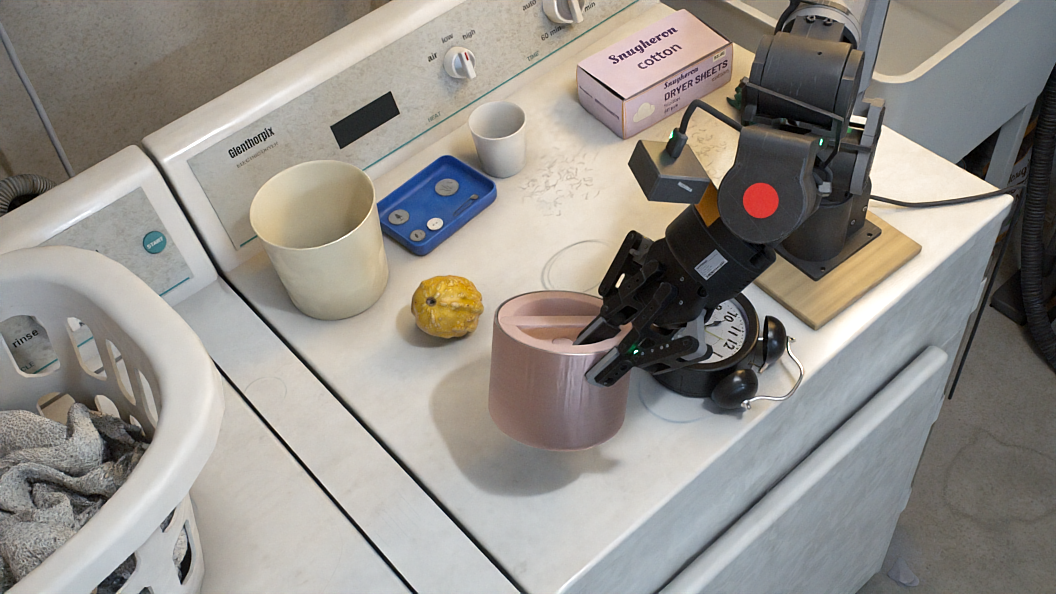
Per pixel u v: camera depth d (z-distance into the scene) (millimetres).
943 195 1170
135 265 1127
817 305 1076
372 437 1034
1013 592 1827
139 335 824
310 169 1119
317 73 1186
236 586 946
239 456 1033
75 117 1283
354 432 1040
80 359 934
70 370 942
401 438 1031
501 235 1190
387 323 1124
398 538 963
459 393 1059
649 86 1240
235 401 1075
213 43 1353
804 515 1202
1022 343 2149
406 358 1092
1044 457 1984
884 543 1588
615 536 946
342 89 1205
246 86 1173
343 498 994
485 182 1228
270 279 1178
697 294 804
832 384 1109
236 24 1360
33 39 1197
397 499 989
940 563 1871
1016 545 1880
